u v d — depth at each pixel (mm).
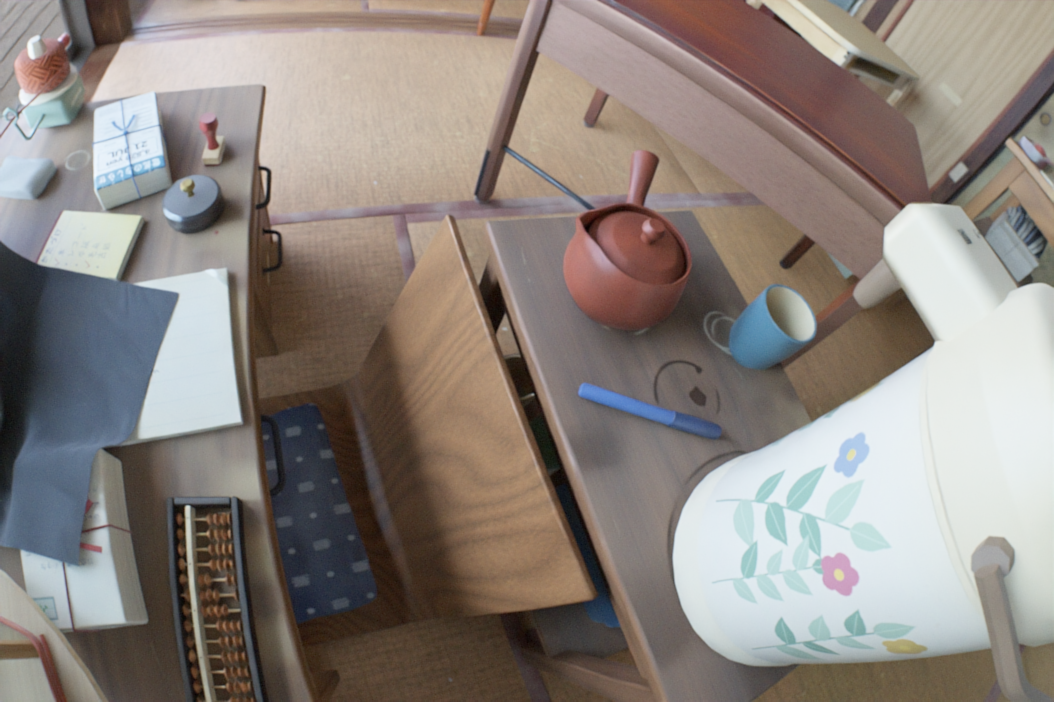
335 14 1480
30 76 391
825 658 205
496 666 573
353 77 1287
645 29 679
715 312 494
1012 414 128
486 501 440
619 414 390
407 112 1256
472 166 1199
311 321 826
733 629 256
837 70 921
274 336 785
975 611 122
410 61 1413
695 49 667
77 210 432
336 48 1355
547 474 383
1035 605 97
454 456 490
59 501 239
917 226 200
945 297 188
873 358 1240
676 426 387
